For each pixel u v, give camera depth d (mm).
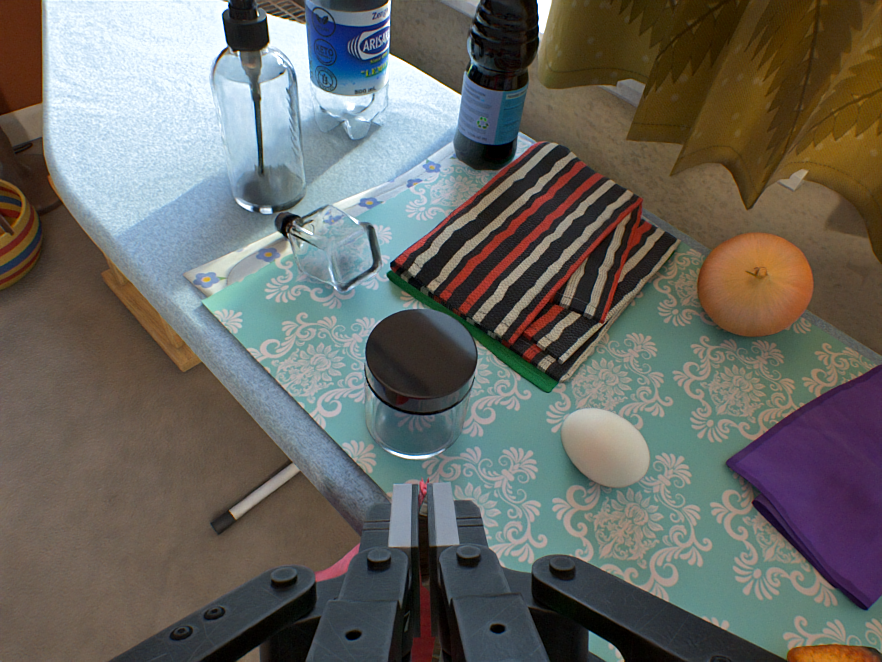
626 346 444
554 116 803
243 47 404
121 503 1211
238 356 407
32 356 1402
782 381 438
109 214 479
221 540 1186
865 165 553
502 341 428
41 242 1528
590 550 346
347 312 437
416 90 639
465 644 92
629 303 471
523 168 522
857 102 526
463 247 458
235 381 398
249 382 396
